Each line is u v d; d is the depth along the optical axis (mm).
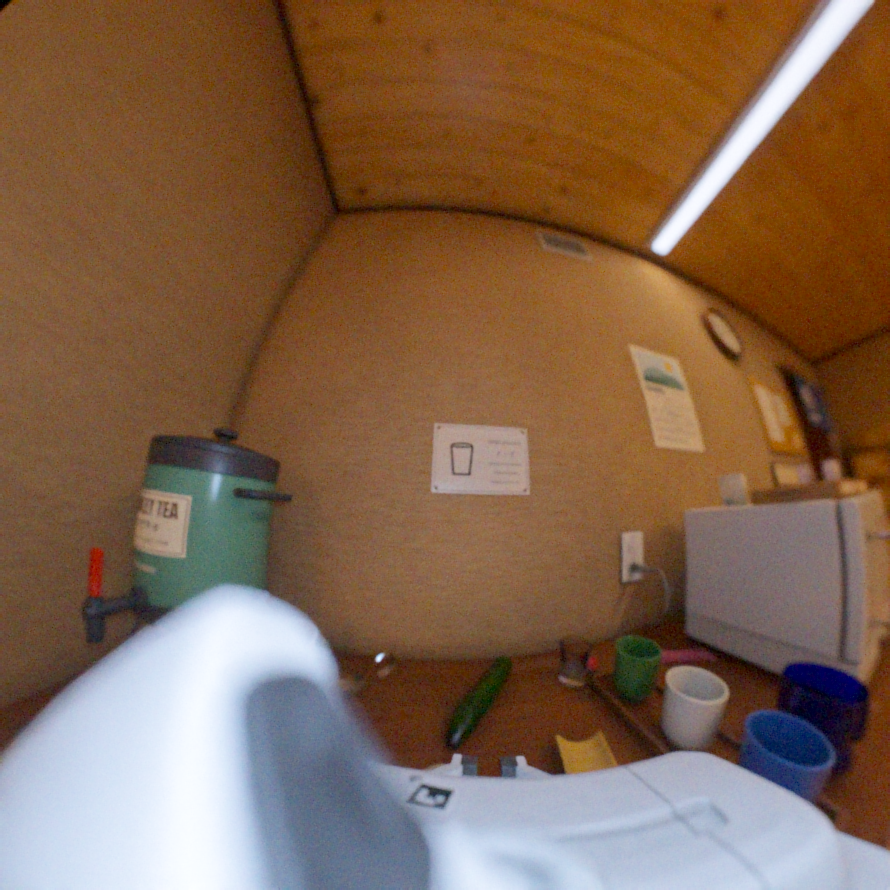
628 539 436
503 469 460
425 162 532
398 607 385
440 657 365
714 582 275
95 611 80
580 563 425
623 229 684
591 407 514
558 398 512
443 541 421
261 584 257
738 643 200
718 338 639
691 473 498
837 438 736
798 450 589
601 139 379
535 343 547
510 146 464
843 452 714
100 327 134
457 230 672
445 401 488
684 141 286
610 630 391
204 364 339
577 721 192
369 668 286
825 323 582
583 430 497
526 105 329
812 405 627
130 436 207
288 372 483
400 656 361
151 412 241
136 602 122
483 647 375
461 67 240
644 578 423
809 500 151
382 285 568
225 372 400
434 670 322
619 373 551
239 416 448
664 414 533
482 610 394
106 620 136
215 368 370
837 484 117
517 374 518
